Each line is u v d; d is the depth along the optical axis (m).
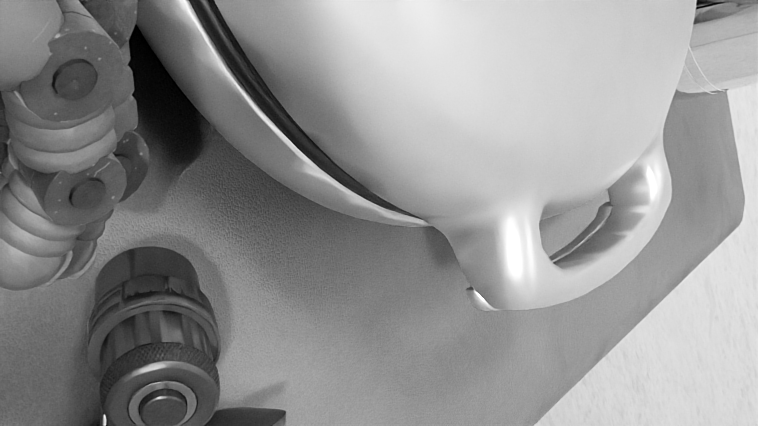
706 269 0.762
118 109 0.132
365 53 0.198
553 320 0.401
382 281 0.316
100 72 0.107
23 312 0.217
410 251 0.329
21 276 0.120
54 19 0.100
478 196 0.234
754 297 0.747
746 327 0.757
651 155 0.306
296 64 0.201
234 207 0.268
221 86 0.218
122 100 0.132
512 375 0.374
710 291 0.765
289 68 0.203
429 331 0.334
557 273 0.251
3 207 0.118
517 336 0.379
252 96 0.218
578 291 0.262
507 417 0.369
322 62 0.199
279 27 0.197
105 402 0.192
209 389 0.197
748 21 0.384
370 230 0.313
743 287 0.749
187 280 0.217
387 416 0.313
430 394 0.332
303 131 0.222
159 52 0.223
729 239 0.744
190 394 0.196
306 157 0.232
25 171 0.117
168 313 0.203
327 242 0.297
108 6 0.122
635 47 0.267
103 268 0.220
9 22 0.096
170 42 0.216
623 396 0.839
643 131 0.280
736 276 0.750
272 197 0.280
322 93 0.205
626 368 0.829
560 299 0.256
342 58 0.198
